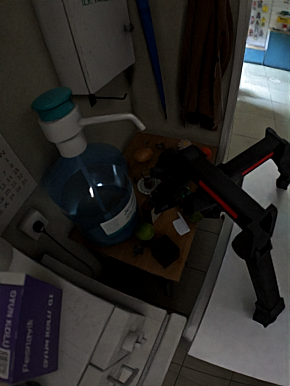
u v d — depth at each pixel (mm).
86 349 269
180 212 837
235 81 753
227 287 610
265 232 390
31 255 649
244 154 527
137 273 1407
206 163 451
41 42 451
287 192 805
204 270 1363
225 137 1010
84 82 543
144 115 1123
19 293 223
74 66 505
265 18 3086
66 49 464
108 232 657
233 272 638
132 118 407
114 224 638
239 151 2058
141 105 1073
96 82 562
